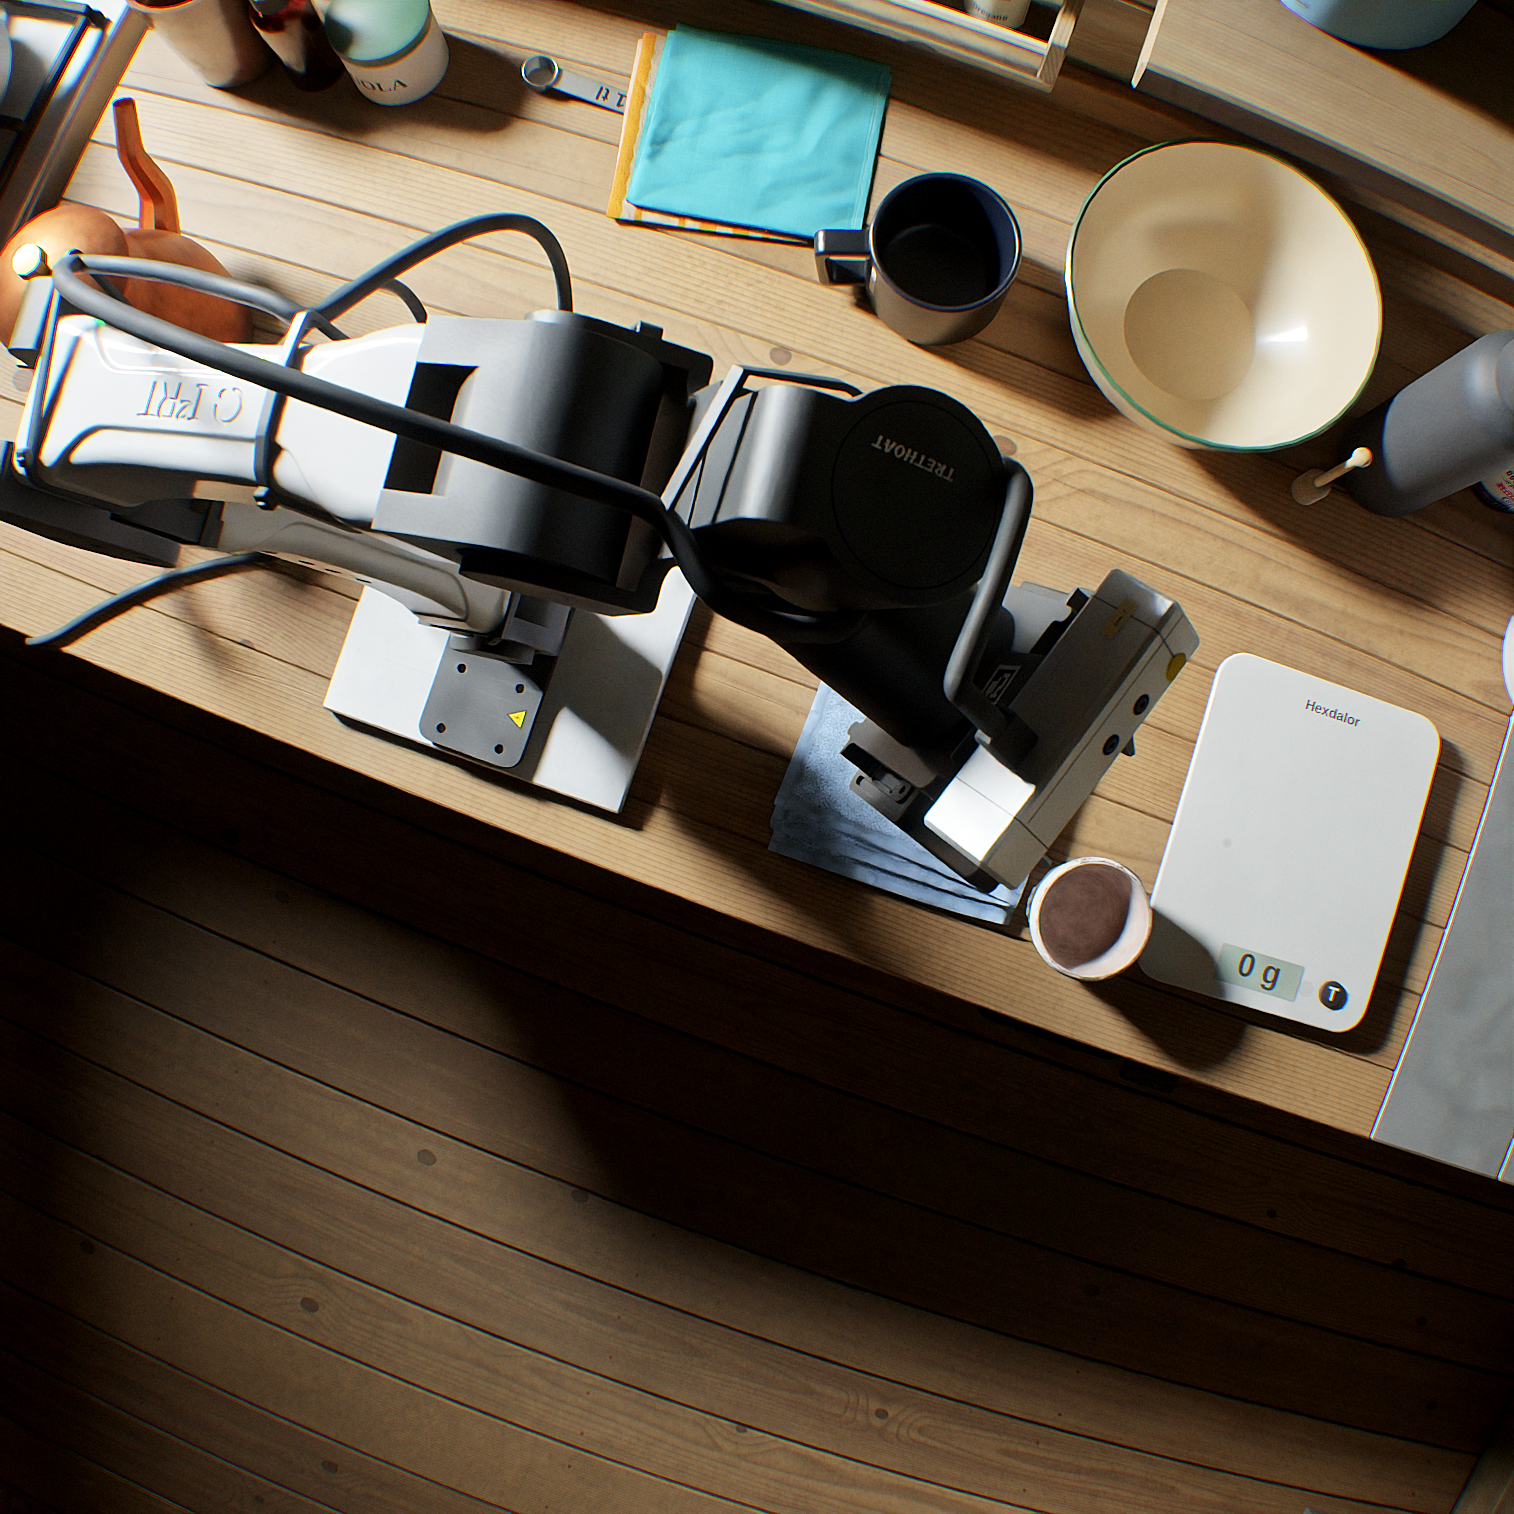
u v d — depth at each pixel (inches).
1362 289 32.45
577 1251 69.38
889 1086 69.61
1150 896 35.43
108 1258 69.42
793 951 69.87
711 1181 69.49
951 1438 68.92
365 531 15.98
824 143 35.80
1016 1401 68.97
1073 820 35.45
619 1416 69.05
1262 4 19.38
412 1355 69.20
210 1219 69.50
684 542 14.13
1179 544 35.69
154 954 70.01
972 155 36.08
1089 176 36.05
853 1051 69.69
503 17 36.31
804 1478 68.87
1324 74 19.33
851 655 17.05
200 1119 69.69
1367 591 35.62
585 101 36.19
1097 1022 35.27
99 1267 69.41
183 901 70.10
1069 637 15.23
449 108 36.21
